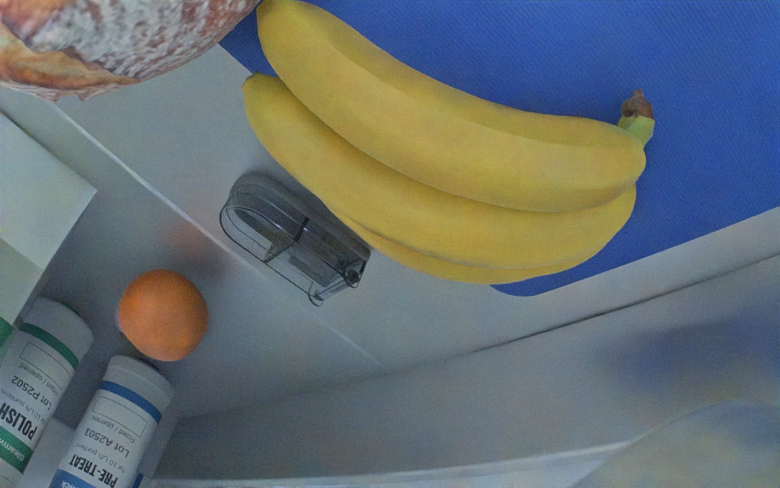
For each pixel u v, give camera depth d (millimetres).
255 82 271
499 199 221
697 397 302
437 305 445
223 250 471
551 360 407
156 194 444
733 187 290
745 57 236
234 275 494
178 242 483
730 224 308
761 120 256
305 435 570
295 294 488
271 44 243
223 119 366
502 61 281
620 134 224
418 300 447
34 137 437
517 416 397
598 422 344
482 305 430
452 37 280
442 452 426
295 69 237
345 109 224
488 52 280
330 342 529
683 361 325
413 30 283
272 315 523
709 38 237
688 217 314
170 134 389
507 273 283
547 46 268
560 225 240
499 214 242
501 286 404
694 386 308
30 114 417
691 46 243
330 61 227
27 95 401
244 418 684
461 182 218
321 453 532
